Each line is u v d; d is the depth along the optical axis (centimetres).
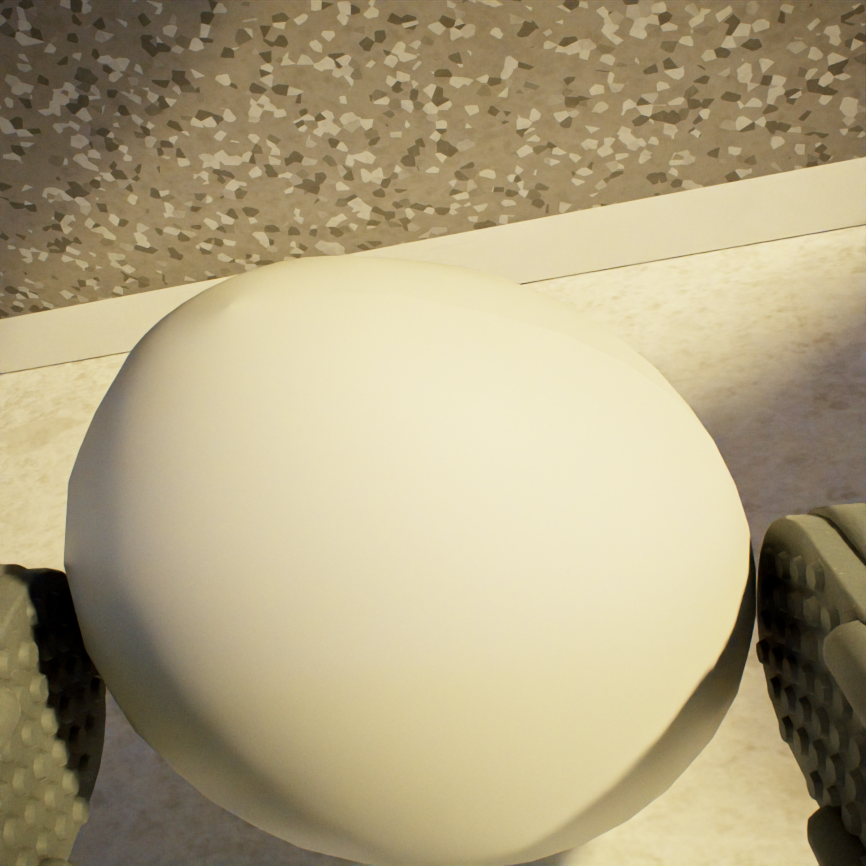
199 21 19.1
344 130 20.6
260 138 20.9
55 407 24.2
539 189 21.4
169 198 22.1
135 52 19.6
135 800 16.3
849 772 9.3
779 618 11.0
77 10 19.0
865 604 9.0
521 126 20.3
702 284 21.0
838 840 9.4
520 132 20.4
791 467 17.3
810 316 19.6
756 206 21.1
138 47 19.5
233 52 19.5
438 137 20.6
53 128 21.0
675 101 19.7
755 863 13.2
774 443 17.7
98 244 23.2
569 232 21.9
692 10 18.4
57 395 24.5
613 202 21.5
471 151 20.8
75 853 16.0
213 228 22.6
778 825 13.4
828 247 20.7
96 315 24.6
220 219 22.4
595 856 13.8
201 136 20.9
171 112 20.5
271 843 15.2
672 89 19.5
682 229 21.5
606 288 21.7
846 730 9.4
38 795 9.9
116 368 24.6
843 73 19.1
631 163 20.8
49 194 22.2
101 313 24.6
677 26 18.6
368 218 22.2
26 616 10.1
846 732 9.4
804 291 20.1
